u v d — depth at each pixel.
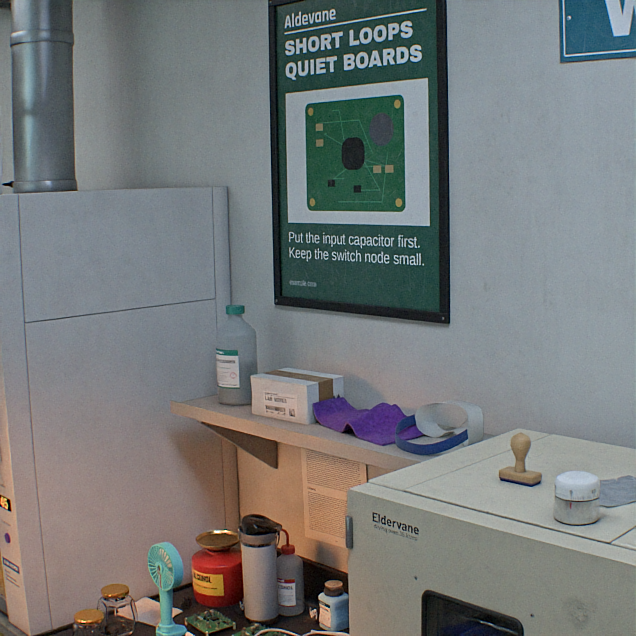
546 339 1.835
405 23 1.979
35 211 2.051
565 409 1.821
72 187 2.553
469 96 1.895
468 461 1.584
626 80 1.654
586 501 1.264
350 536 1.463
